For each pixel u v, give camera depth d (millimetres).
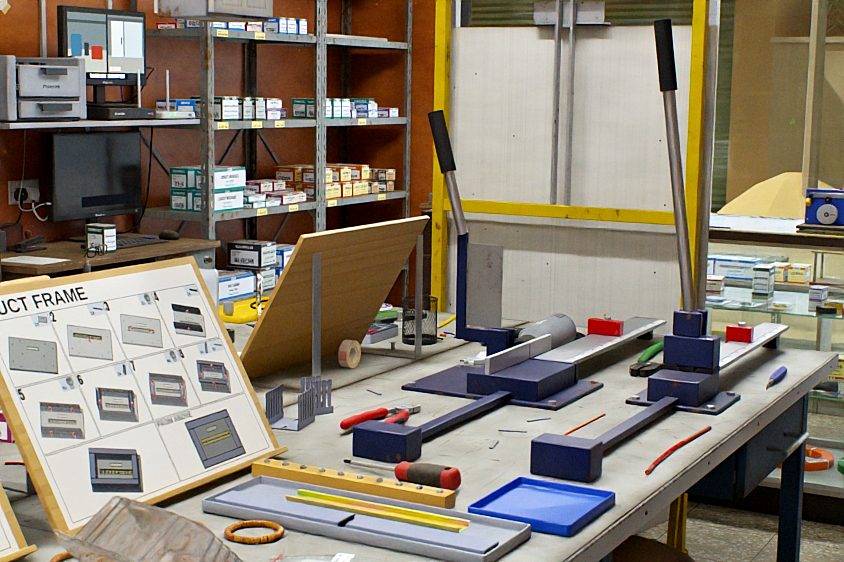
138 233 5577
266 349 2448
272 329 2417
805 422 2825
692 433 2139
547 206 3253
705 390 2315
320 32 5987
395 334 2930
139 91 5160
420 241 2663
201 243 5203
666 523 4290
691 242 3089
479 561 1523
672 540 3151
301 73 6589
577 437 1907
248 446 1910
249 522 1651
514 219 3361
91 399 1709
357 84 6953
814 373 2629
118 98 5457
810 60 13679
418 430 1963
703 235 3134
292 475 1832
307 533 1634
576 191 3273
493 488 1829
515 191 3351
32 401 1630
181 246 5097
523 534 1609
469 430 2138
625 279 3239
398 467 1853
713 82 3081
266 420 1969
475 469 1919
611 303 3263
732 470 2430
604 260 3259
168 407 1815
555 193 3255
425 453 1999
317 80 5997
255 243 5791
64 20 4794
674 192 2350
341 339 2703
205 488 1810
